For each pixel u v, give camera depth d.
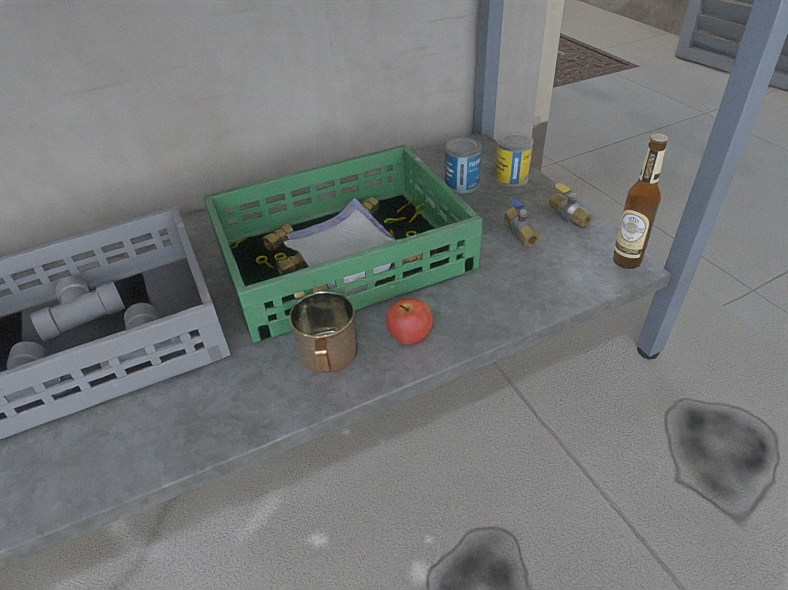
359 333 0.841
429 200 1.102
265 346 0.829
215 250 1.012
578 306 0.862
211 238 1.040
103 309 0.852
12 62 0.856
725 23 1.965
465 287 0.907
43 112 0.919
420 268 0.929
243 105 1.068
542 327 0.833
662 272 0.913
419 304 0.791
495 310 0.864
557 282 0.906
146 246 1.031
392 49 1.134
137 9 0.893
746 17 1.914
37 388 0.691
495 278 0.920
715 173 0.772
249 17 0.977
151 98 0.985
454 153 1.065
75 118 0.947
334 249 0.952
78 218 1.053
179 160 1.075
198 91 1.015
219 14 0.953
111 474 0.678
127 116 0.985
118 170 1.034
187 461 0.689
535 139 1.459
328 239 0.971
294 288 0.786
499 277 0.921
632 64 2.128
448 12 1.139
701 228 0.831
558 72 2.093
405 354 0.805
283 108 1.107
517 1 1.193
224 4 0.947
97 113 0.959
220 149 1.099
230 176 1.143
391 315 0.789
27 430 0.732
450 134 1.328
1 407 0.682
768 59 0.664
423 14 1.118
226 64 1.008
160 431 0.724
